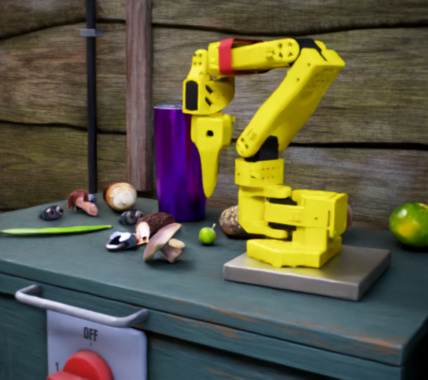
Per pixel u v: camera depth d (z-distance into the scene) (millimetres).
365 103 1036
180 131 967
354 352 571
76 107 1343
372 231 958
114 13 1261
